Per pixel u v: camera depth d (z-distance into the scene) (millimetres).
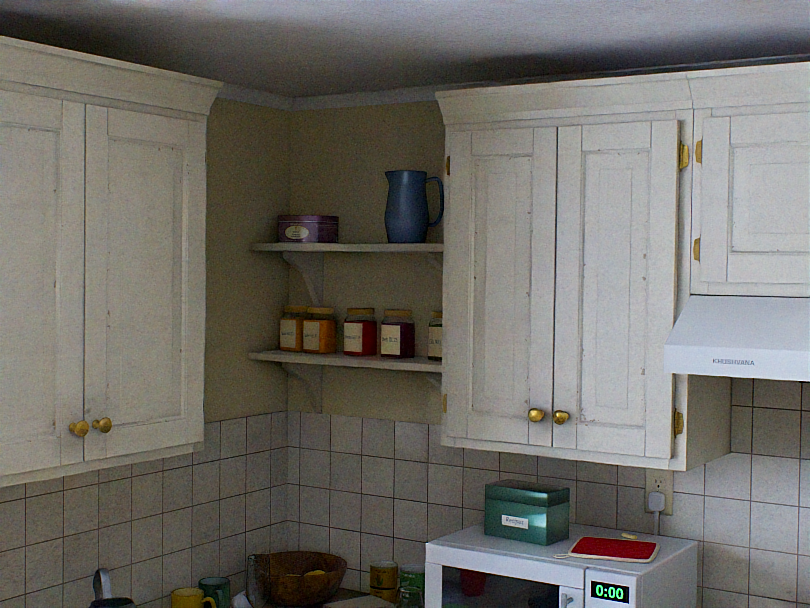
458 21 2290
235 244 3205
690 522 2769
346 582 3309
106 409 2392
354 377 3290
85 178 2320
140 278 2454
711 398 2591
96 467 2390
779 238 2332
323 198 3336
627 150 2498
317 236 3163
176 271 2549
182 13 2250
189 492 3067
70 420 2302
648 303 2476
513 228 2646
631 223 2497
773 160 2335
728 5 2121
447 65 2792
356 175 3274
